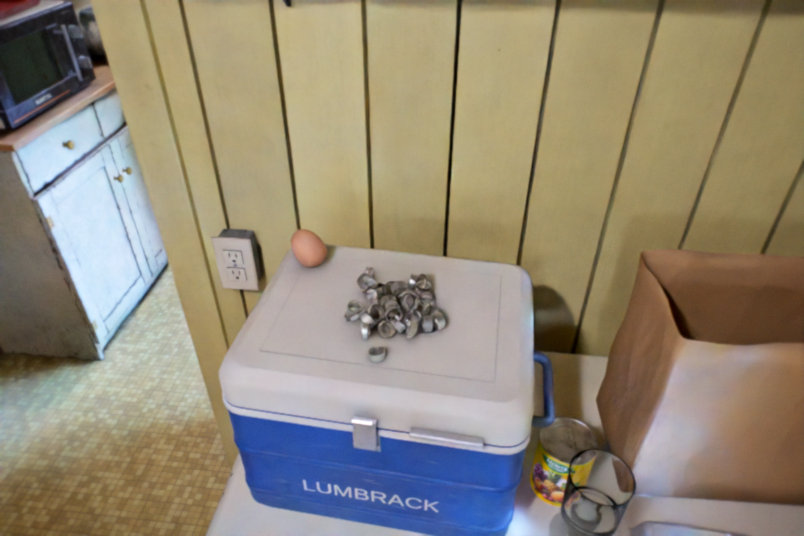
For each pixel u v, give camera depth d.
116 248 2.221
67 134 1.912
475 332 0.681
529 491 0.810
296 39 0.840
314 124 0.916
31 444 1.886
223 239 1.018
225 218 1.049
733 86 0.812
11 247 1.898
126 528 1.654
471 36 0.810
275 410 0.644
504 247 1.016
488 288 0.750
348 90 0.877
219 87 0.896
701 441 0.724
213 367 1.271
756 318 0.829
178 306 2.459
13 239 1.876
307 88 0.882
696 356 0.639
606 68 0.816
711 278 0.793
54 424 1.952
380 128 0.907
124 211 2.244
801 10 0.747
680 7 0.760
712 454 0.740
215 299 1.154
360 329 0.685
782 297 0.805
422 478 0.668
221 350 1.235
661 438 0.727
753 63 0.791
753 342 0.854
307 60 0.856
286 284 0.757
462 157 0.922
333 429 0.645
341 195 0.989
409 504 0.708
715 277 0.791
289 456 0.691
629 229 0.967
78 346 2.159
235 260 1.040
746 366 0.646
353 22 0.817
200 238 1.066
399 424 0.619
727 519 0.777
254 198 1.012
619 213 0.951
